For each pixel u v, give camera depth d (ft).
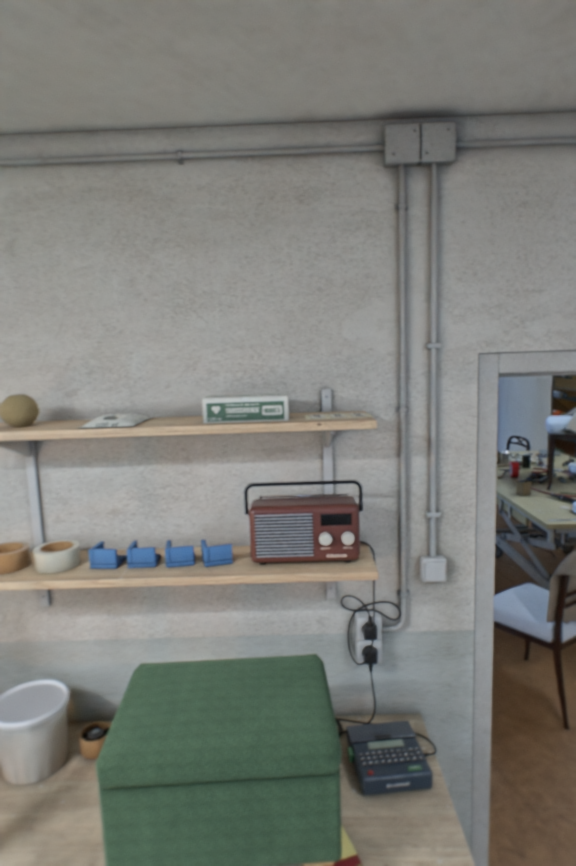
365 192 4.554
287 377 4.776
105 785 3.196
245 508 4.516
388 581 5.027
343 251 4.622
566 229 4.578
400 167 4.462
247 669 4.065
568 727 8.708
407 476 4.888
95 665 5.175
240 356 4.755
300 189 4.556
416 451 4.855
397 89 3.966
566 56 3.590
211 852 3.327
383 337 4.719
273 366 4.764
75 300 4.703
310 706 3.634
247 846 3.332
